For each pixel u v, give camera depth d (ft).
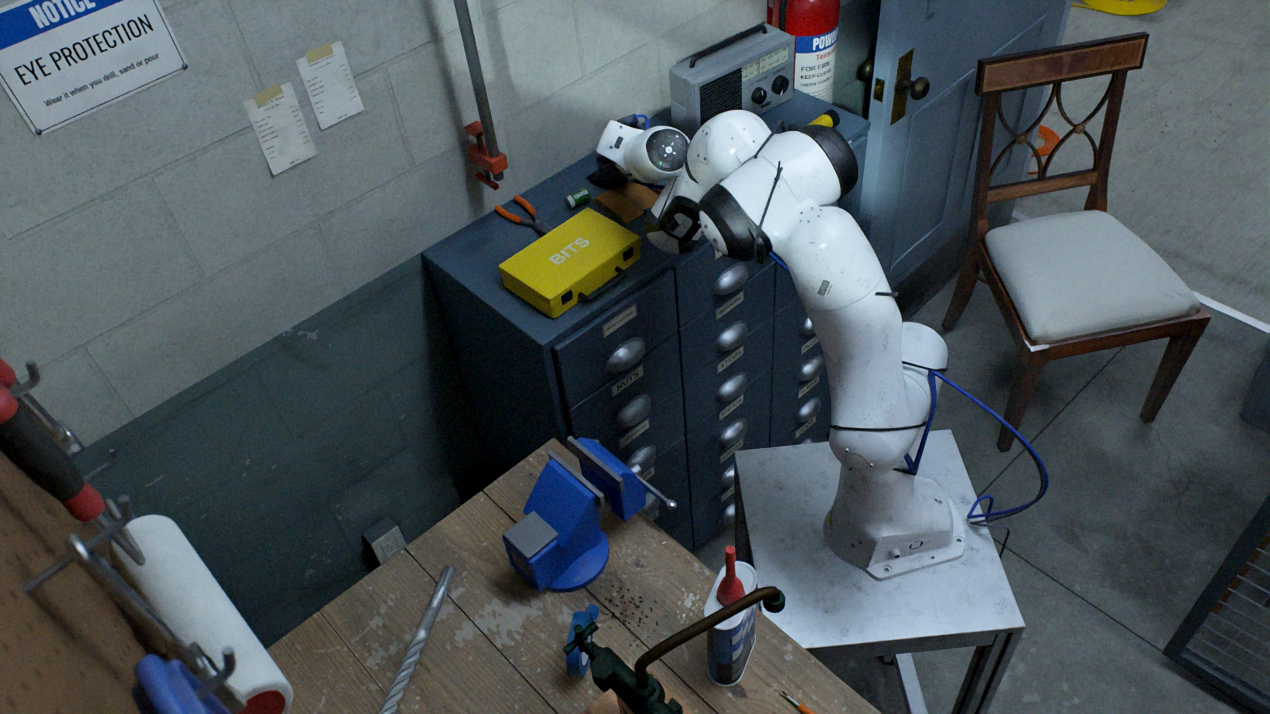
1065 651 7.435
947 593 4.839
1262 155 11.550
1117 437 8.814
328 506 6.507
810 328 7.314
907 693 6.835
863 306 3.891
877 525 4.759
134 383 5.030
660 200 5.218
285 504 6.220
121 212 4.534
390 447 6.641
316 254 5.417
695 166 4.365
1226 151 11.657
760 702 4.305
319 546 6.644
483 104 5.350
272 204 5.066
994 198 8.638
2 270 4.294
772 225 3.906
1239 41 13.365
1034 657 7.421
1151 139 11.940
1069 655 7.411
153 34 4.232
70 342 4.679
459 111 5.610
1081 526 8.194
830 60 7.009
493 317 5.613
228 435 5.624
